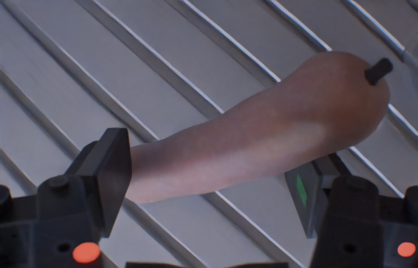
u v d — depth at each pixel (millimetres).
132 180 131
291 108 79
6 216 75
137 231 225
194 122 229
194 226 225
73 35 233
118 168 110
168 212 225
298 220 225
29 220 76
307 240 224
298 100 77
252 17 233
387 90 74
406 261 78
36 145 228
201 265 235
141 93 230
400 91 230
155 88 230
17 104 231
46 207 73
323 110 72
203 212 225
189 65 231
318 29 233
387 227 76
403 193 225
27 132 229
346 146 78
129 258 224
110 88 231
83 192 79
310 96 74
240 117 95
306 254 223
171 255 224
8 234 75
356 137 75
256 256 223
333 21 233
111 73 231
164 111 229
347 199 77
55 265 50
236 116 97
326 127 74
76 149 240
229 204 237
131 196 135
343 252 54
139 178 129
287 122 81
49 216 70
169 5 234
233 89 230
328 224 61
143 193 131
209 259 223
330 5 234
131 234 225
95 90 243
